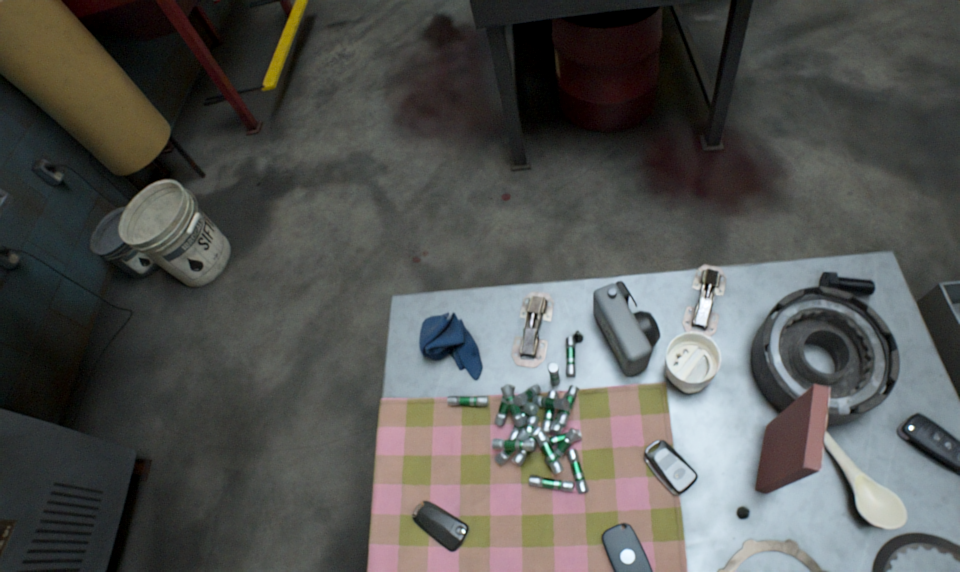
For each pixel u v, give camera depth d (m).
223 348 1.914
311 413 1.714
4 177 1.768
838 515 0.534
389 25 2.756
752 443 0.595
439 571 0.594
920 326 0.615
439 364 0.731
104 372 1.976
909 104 1.851
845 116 1.883
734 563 0.533
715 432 0.611
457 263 1.894
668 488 0.585
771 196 1.775
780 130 1.909
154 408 1.842
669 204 1.842
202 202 2.349
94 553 1.430
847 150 1.805
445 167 2.135
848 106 1.904
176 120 2.754
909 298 0.636
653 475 0.602
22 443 1.265
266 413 1.745
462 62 2.457
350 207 2.131
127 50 2.394
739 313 0.679
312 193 2.218
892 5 2.137
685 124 2.009
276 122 2.525
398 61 2.566
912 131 1.788
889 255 0.671
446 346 0.716
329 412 1.703
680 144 1.964
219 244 2.062
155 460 1.732
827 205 1.711
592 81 1.848
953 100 1.820
